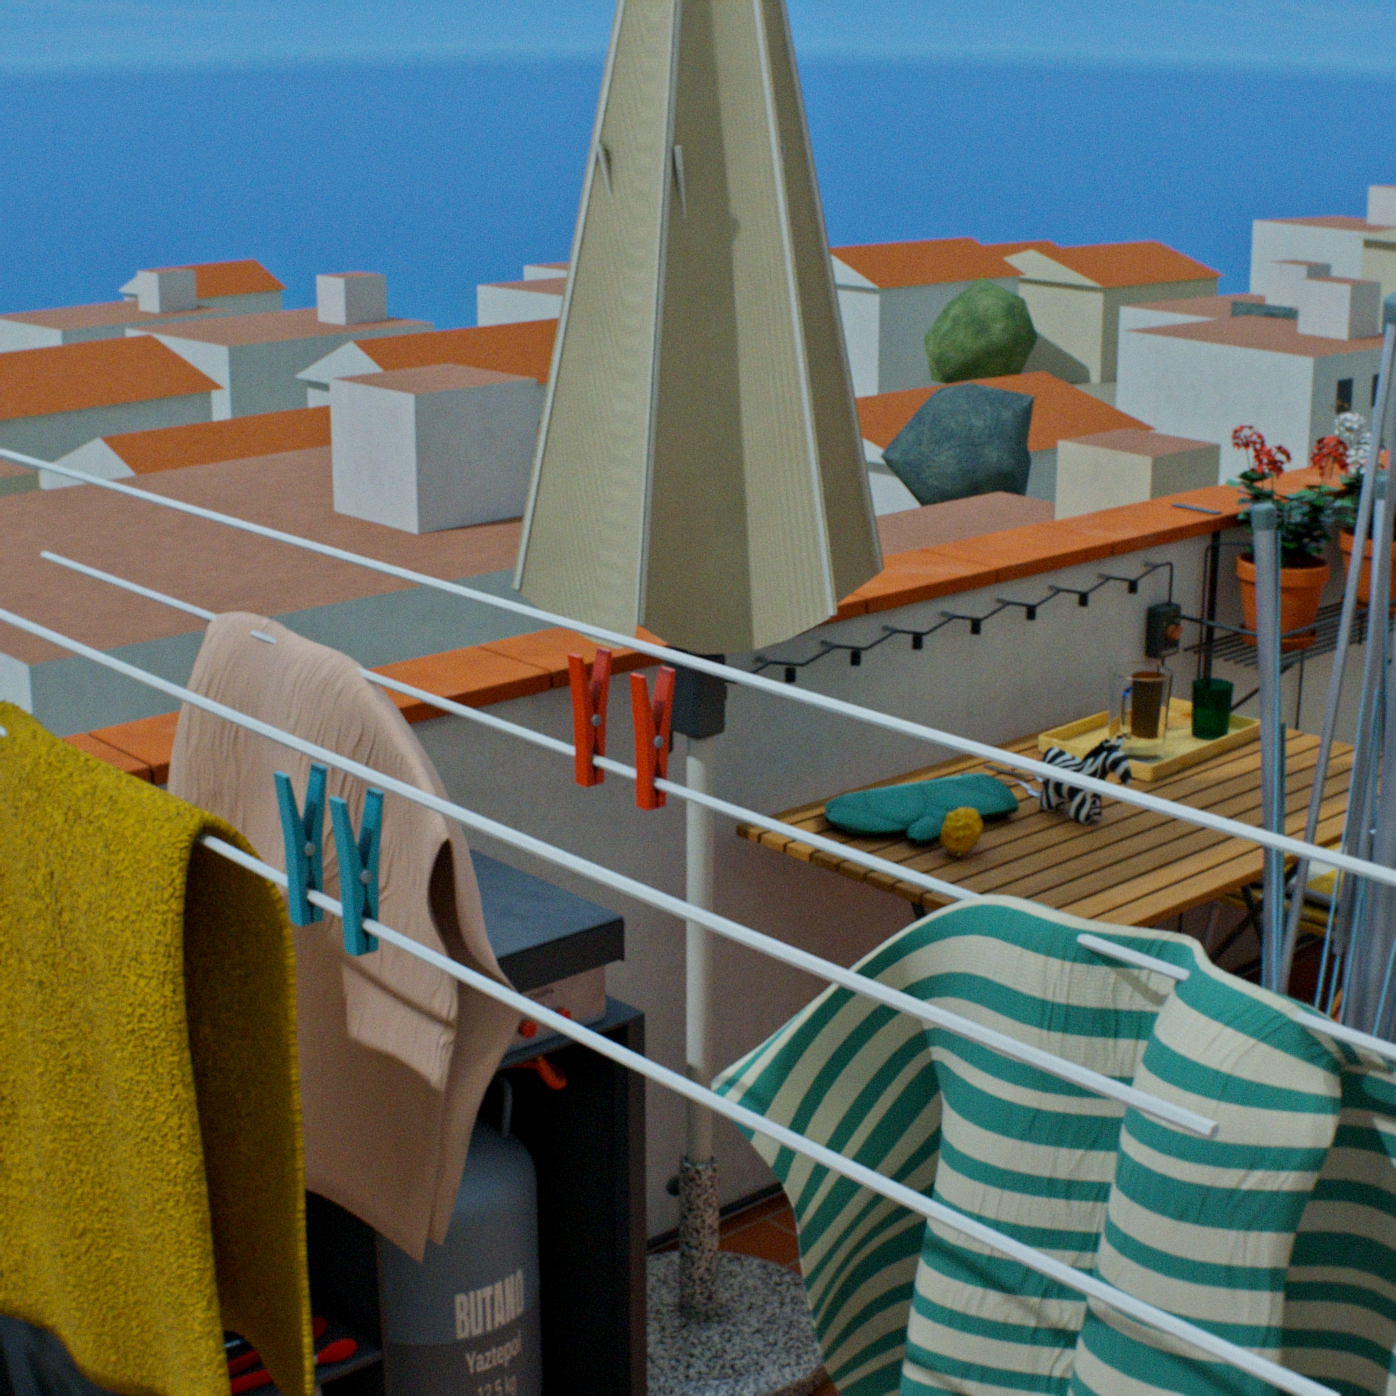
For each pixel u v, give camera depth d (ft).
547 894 9.363
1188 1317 2.913
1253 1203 2.841
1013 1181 3.217
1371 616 6.724
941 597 12.532
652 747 3.764
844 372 9.881
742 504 9.511
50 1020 3.910
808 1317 11.093
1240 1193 2.841
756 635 9.613
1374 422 6.077
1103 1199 3.191
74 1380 8.324
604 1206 9.785
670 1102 11.961
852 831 11.353
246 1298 4.055
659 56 9.152
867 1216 3.457
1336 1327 3.091
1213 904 15.162
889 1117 3.419
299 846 3.264
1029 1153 3.196
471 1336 9.384
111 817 3.659
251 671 4.727
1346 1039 2.810
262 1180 3.889
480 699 10.407
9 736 4.003
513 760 10.708
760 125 9.151
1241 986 2.904
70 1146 3.977
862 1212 3.435
